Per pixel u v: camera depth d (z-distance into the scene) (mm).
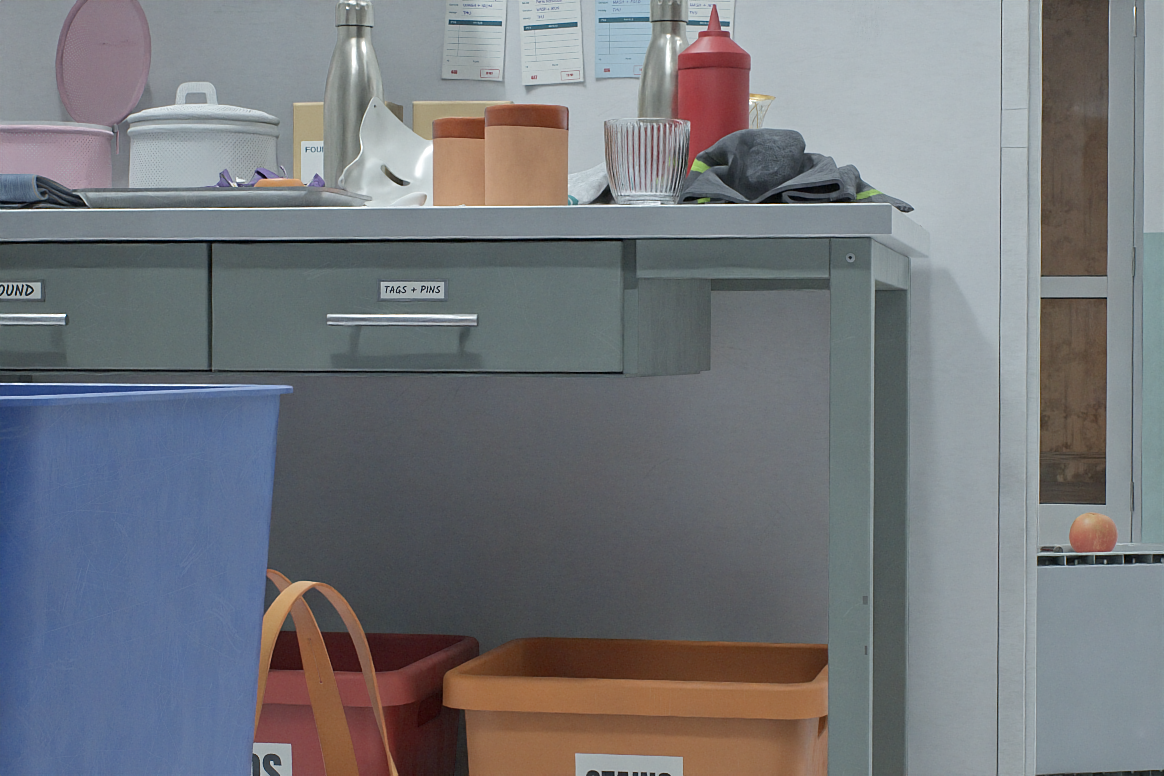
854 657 2506
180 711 1336
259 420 1431
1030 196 3091
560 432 3152
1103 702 4502
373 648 3057
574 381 3148
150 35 3136
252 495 1428
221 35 3226
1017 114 3043
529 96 3153
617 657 3002
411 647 3049
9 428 1114
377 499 3197
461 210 2542
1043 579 4469
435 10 3174
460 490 3177
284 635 3079
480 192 2719
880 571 3009
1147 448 8938
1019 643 3052
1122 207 8942
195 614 1348
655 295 2658
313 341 2603
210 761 1388
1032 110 3089
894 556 3006
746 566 3112
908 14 3065
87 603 1200
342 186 2904
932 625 3071
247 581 1429
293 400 3216
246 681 1439
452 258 2574
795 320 3096
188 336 2627
